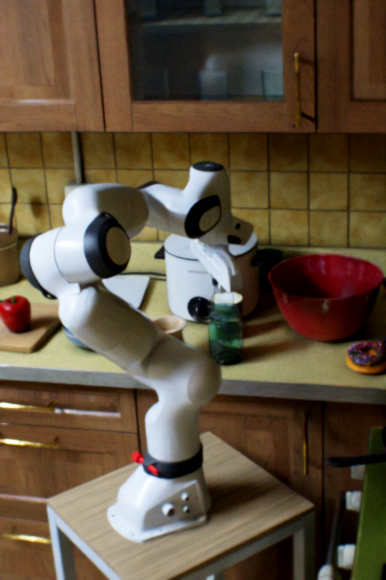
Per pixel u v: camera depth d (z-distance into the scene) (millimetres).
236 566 2611
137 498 2045
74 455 2591
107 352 1852
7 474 2663
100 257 1738
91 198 1834
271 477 2209
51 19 2390
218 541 2015
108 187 1880
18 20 2408
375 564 1771
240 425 2435
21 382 2529
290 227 2818
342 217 2771
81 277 1780
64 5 2367
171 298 2638
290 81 2317
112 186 1893
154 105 2416
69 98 2467
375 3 2203
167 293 2813
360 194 2733
